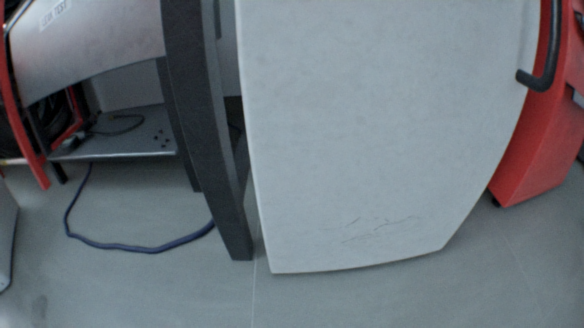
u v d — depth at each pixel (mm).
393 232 258
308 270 305
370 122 164
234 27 692
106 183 513
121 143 454
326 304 293
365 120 162
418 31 121
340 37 126
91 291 242
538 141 259
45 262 239
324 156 181
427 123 165
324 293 309
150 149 428
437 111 159
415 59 134
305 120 161
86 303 216
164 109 626
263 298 302
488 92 146
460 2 103
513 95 146
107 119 603
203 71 172
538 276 212
